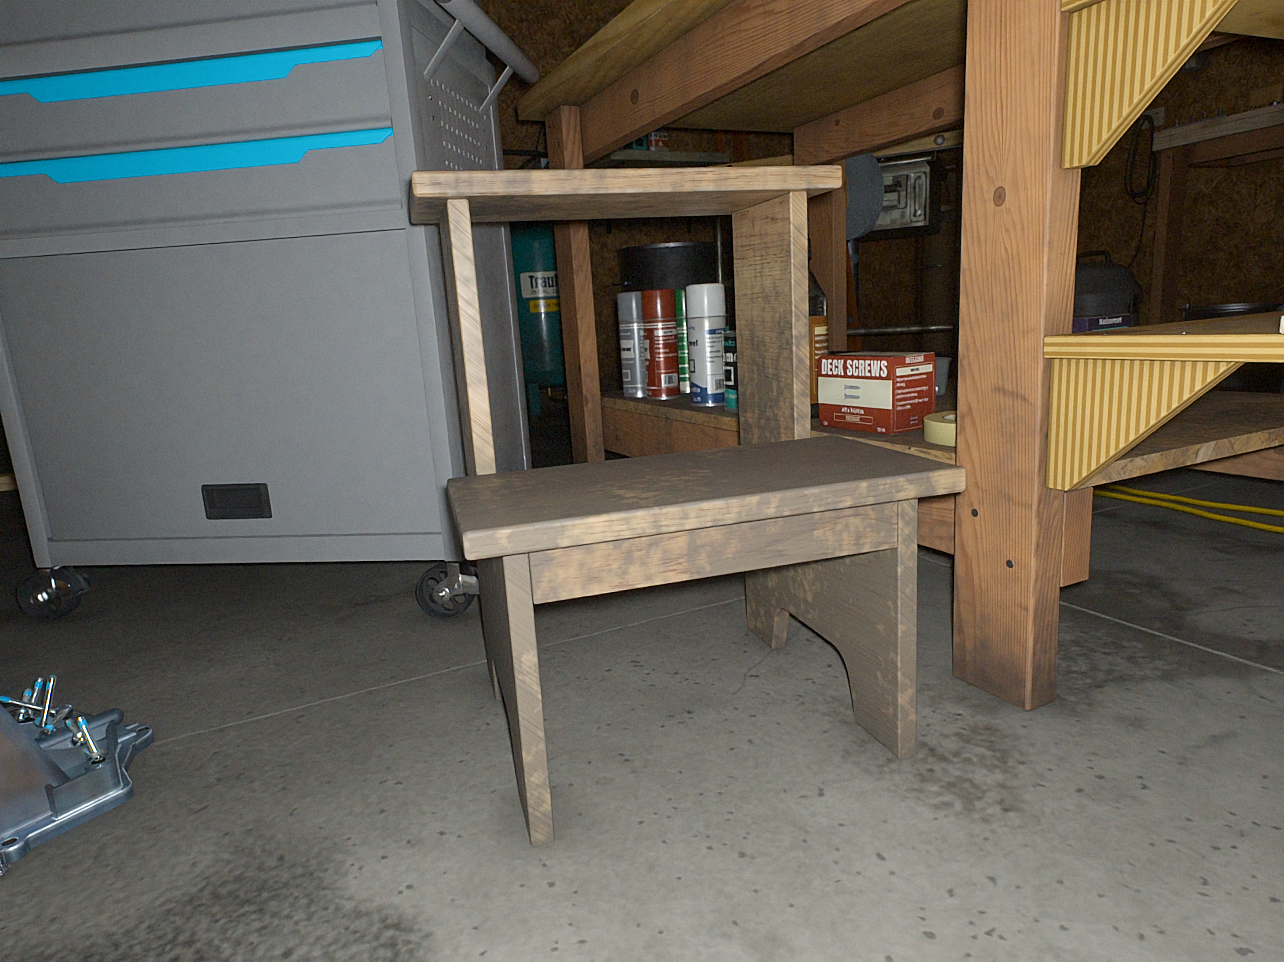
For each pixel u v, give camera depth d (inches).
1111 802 23.91
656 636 37.92
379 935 20.45
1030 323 26.73
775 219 30.60
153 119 38.79
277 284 39.54
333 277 39.03
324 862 23.38
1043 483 27.57
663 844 23.17
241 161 38.26
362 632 40.81
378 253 38.43
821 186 28.77
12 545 63.86
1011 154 26.48
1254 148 102.92
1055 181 25.53
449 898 21.58
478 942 20.01
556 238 63.31
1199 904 19.92
